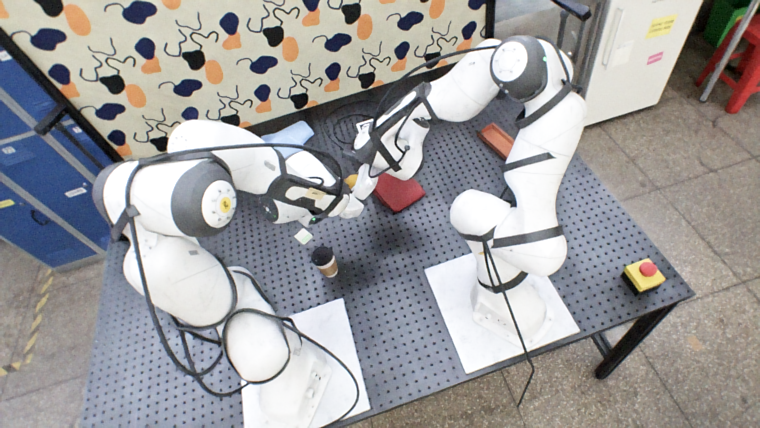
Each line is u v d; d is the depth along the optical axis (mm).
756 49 2265
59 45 1329
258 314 793
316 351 1077
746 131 2419
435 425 1722
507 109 1606
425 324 1135
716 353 1734
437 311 1153
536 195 786
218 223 589
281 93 1698
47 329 2267
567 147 758
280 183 767
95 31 1331
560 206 1304
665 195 2235
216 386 1111
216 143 651
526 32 2002
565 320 1077
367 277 1248
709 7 2926
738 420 1582
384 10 1566
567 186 1347
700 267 1968
